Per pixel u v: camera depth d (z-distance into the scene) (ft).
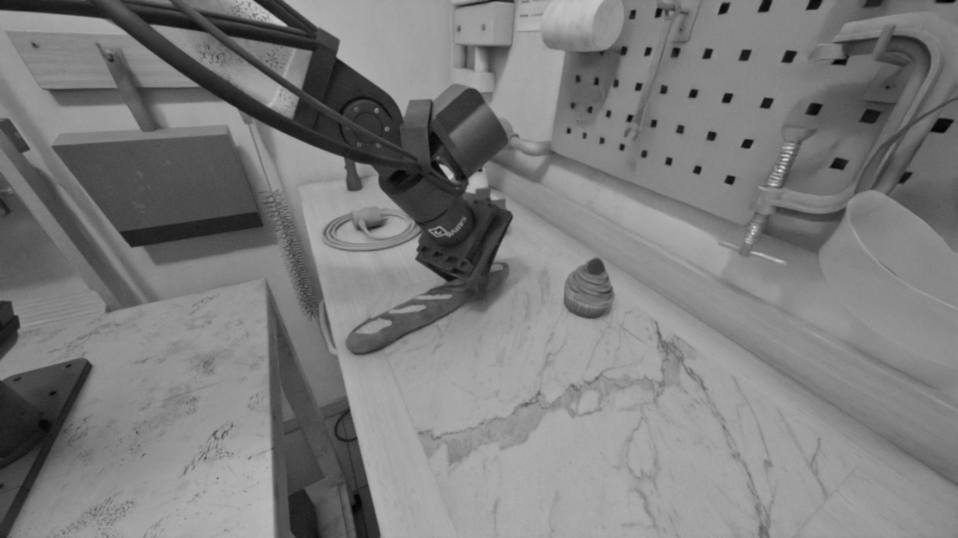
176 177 2.099
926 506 0.858
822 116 0.954
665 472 0.906
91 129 1.968
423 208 1.022
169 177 2.082
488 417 1.024
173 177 2.091
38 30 1.669
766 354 1.235
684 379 1.165
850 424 1.044
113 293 2.122
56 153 1.785
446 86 2.779
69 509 0.879
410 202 0.991
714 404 1.086
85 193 2.098
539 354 1.241
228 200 2.324
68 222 1.915
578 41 1.349
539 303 1.489
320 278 1.603
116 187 1.995
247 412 1.121
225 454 1.006
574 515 0.816
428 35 2.526
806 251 1.106
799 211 0.953
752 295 1.261
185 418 1.097
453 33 2.548
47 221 1.813
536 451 0.942
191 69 0.368
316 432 2.375
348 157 0.555
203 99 2.127
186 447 1.020
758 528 0.805
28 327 1.956
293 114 0.743
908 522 0.827
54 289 2.272
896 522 0.826
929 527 0.819
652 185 1.468
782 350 1.186
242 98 0.401
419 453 0.932
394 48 2.467
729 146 1.174
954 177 0.786
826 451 0.967
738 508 0.839
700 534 0.791
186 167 2.088
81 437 1.035
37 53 1.699
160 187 2.095
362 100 0.779
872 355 1.027
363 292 1.522
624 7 1.385
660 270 1.539
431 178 0.884
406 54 2.523
